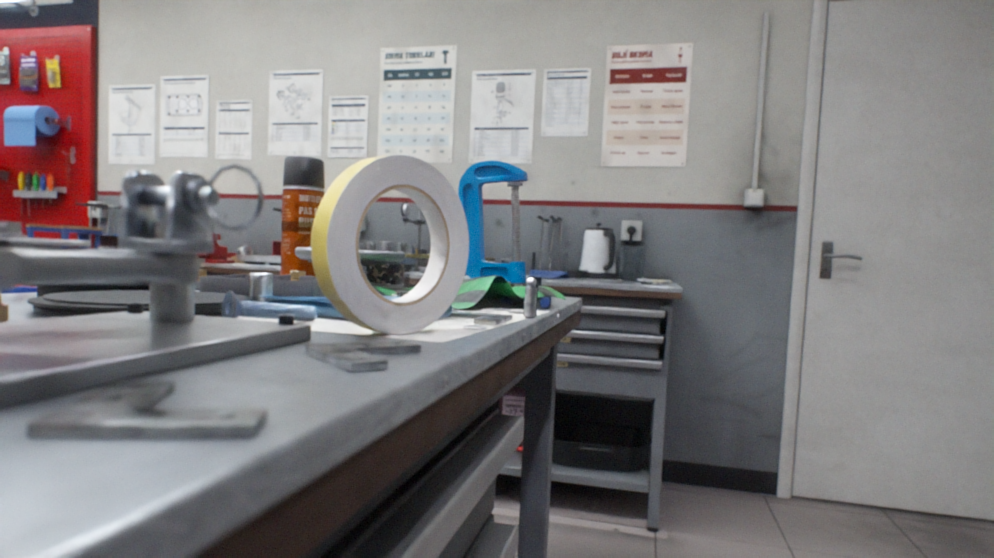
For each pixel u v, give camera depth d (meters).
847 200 2.580
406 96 3.018
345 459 0.221
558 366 2.330
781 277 2.652
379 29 3.039
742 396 2.712
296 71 3.153
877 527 2.407
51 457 0.160
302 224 0.995
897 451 2.577
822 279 2.616
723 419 2.735
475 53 2.929
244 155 3.247
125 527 0.126
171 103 3.339
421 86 2.997
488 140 2.930
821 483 2.653
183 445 0.174
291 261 0.999
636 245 2.791
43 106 3.368
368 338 0.407
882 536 2.326
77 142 3.461
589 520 2.354
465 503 0.389
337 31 3.093
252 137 3.234
